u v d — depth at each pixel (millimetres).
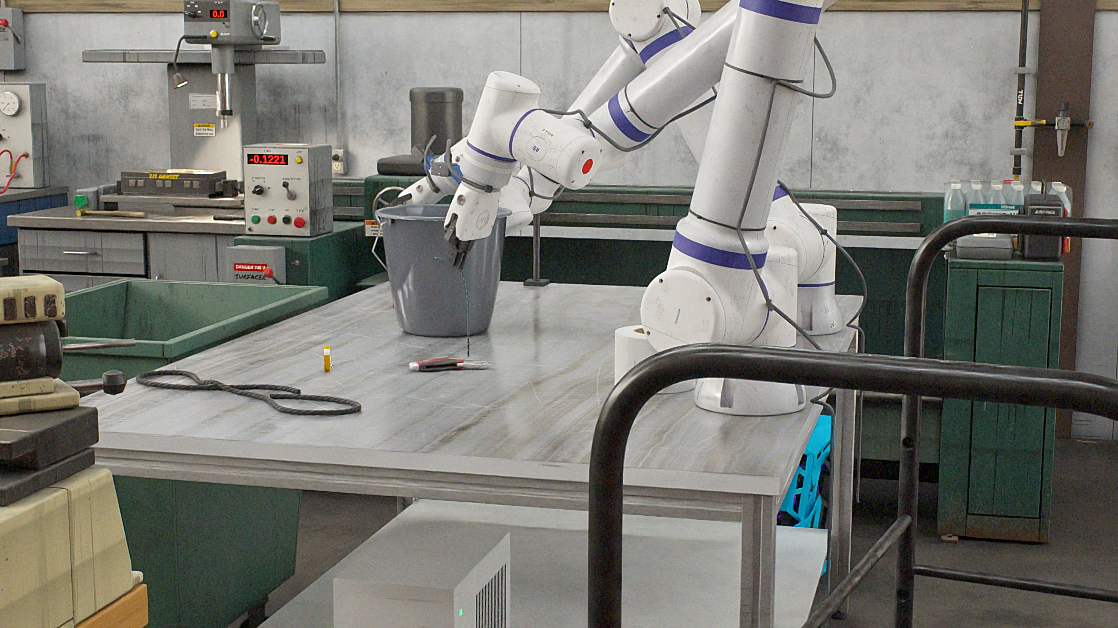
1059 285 4820
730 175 2582
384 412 2805
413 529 3303
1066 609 4387
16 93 6915
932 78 6292
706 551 4115
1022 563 4785
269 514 3891
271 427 2688
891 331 5692
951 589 4548
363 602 2988
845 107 6389
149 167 7159
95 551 1568
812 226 3534
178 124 6799
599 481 1338
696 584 3858
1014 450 4924
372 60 6832
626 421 1326
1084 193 6194
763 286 2591
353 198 5958
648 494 2451
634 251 5871
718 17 2743
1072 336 6286
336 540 4978
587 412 2813
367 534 5041
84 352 3374
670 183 6606
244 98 6751
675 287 2637
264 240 5419
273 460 2599
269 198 5444
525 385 3041
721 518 2428
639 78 2855
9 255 7397
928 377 1209
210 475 2631
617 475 1339
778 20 2505
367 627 2994
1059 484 5674
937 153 6332
